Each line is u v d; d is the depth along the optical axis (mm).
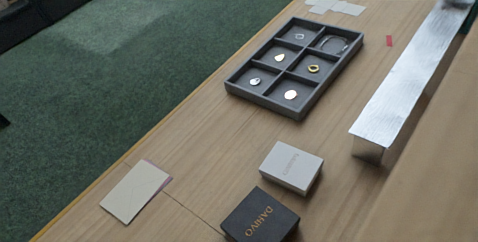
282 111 666
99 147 1935
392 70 605
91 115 2153
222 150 641
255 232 489
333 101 677
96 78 2410
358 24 839
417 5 850
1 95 2491
